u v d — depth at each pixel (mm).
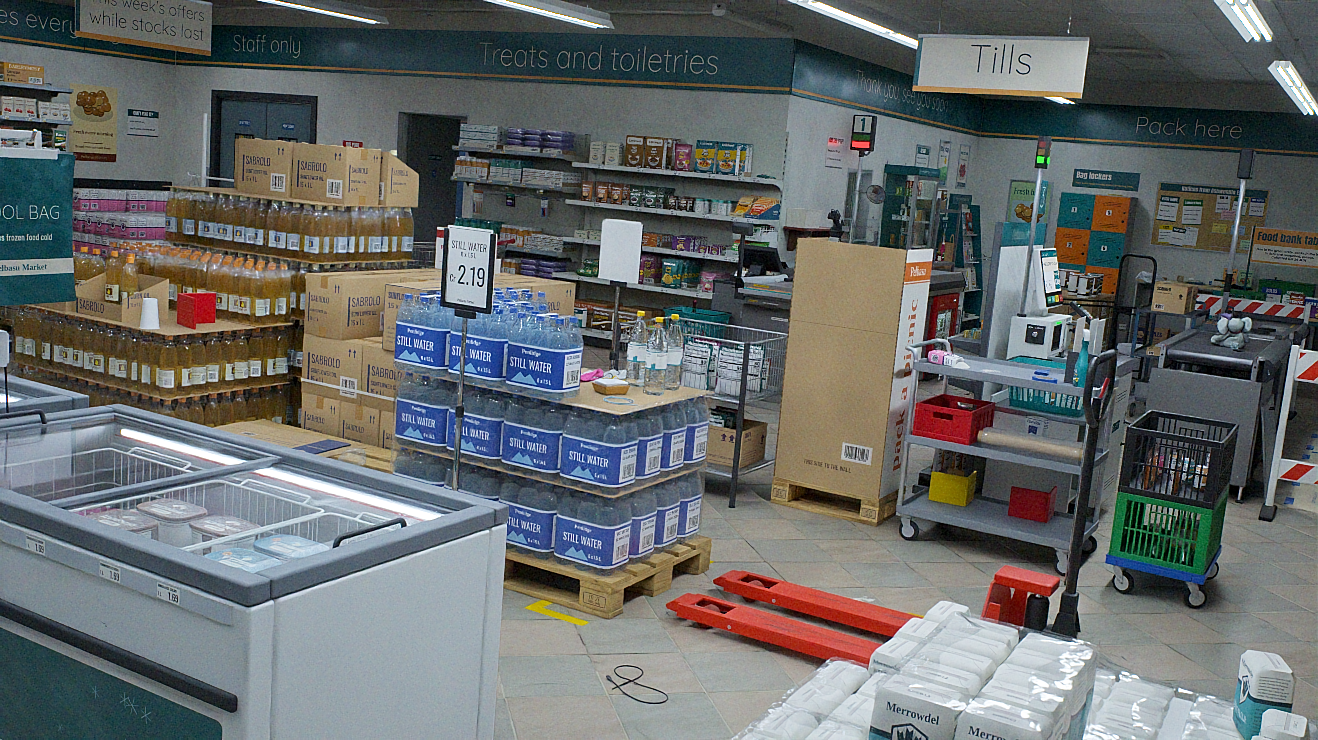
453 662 2903
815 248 6281
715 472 6415
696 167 11017
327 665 2536
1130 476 5420
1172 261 14767
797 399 6410
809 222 11123
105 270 6286
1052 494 6040
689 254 11009
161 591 2444
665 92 11496
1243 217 14318
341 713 2594
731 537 5858
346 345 5984
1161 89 14654
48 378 6333
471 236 4587
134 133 14519
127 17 9327
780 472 6499
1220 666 4722
